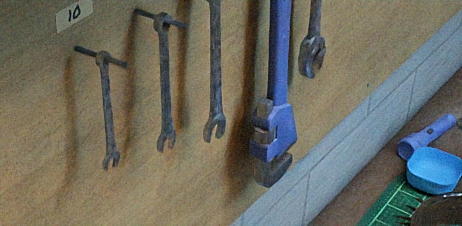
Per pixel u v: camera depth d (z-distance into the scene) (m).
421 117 2.020
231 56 1.212
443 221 1.749
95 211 1.086
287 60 1.240
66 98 0.958
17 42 0.864
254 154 1.289
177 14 1.068
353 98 1.633
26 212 0.977
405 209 1.785
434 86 2.075
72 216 1.051
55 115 0.954
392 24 1.650
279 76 1.237
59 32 0.908
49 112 0.944
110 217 1.119
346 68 1.553
